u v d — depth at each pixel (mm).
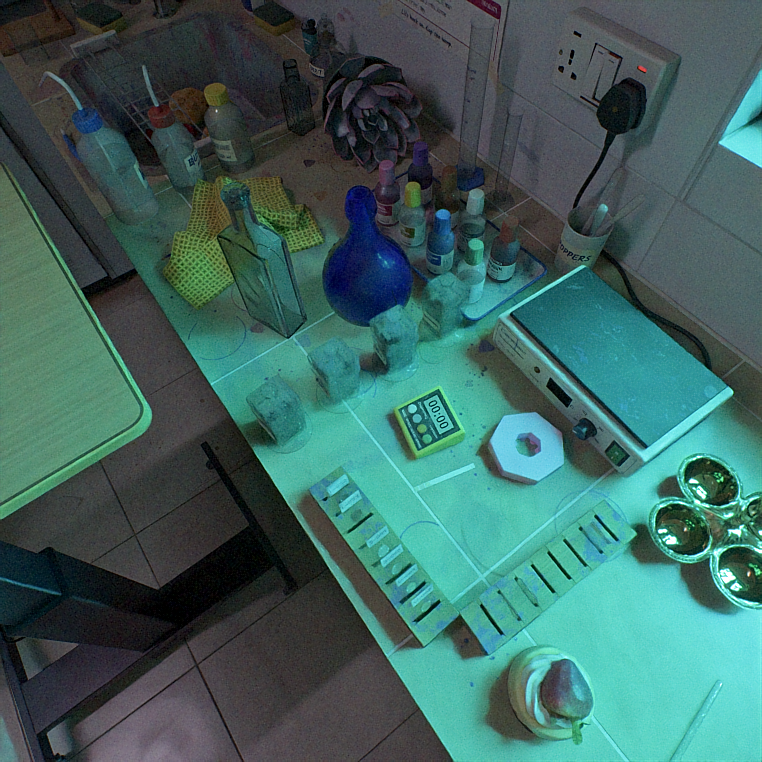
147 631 1176
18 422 511
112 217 877
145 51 1179
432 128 969
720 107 564
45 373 539
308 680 1294
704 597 554
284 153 946
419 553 586
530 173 852
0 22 1261
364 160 902
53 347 555
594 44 611
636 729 498
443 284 778
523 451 643
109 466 1598
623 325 643
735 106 551
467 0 766
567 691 458
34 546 1483
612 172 721
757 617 543
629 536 562
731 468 594
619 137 683
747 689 511
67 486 1570
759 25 497
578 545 559
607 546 557
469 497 616
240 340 741
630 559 575
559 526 596
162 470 1586
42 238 638
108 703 1284
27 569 810
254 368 717
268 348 733
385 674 1295
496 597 535
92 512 1527
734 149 580
